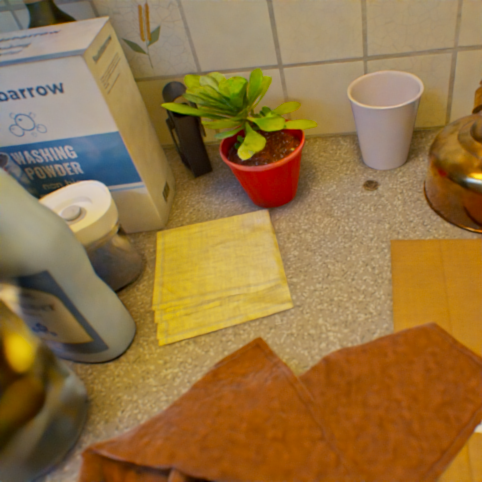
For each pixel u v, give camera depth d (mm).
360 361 397
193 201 614
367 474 343
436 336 410
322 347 432
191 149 616
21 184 471
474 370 385
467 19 544
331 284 483
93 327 416
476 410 365
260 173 522
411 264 481
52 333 419
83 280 393
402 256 490
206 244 546
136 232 586
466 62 581
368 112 536
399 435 357
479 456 344
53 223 359
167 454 338
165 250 548
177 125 586
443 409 368
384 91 596
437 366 394
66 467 387
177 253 542
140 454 342
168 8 567
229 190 619
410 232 519
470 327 420
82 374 449
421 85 546
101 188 485
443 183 498
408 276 471
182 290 500
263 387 392
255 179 533
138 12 574
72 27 478
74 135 483
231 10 562
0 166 461
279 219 565
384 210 550
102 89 453
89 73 437
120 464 370
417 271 473
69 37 457
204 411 378
